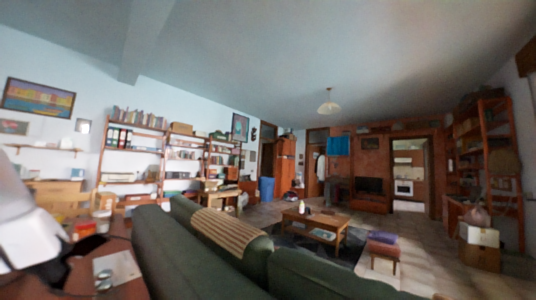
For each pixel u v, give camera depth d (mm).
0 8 1318
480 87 1942
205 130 3656
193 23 1615
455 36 1499
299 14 1472
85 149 2104
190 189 3221
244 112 4546
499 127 1966
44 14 1425
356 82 2617
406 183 5832
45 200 905
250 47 1971
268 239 574
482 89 1933
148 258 665
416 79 2343
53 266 279
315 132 6525
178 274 462
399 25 1473
